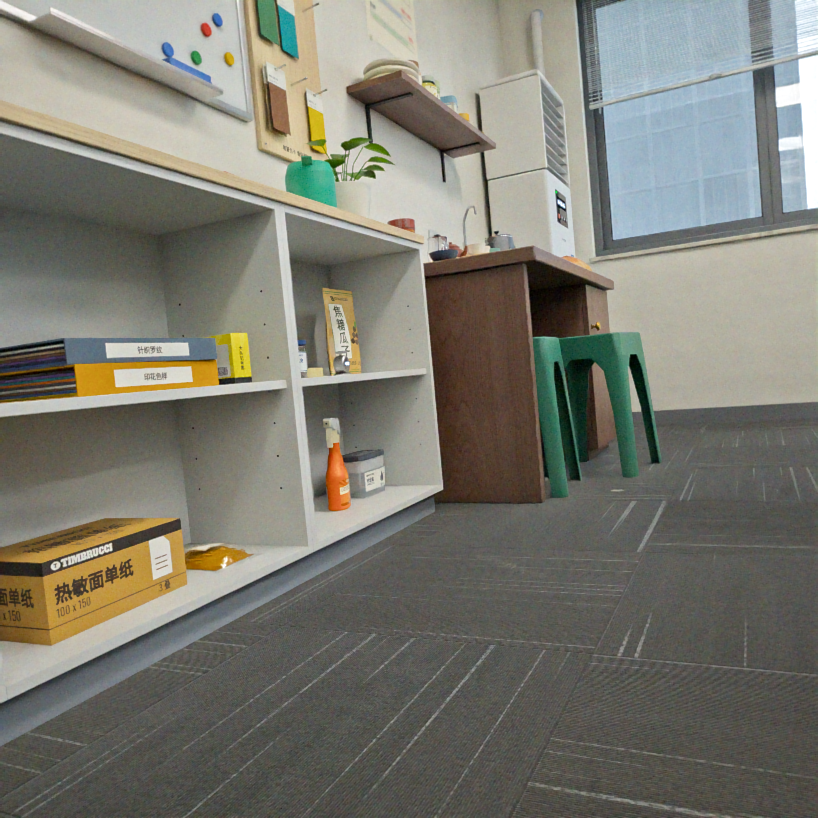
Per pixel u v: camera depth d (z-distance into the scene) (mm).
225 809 664
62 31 1265
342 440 2068
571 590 1197
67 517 1233
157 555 1115
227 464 1435
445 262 1991
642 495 1930
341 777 699
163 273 1465
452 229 3013
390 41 2569
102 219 1293
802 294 3316
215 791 695
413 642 1031
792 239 3315
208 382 1202
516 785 660
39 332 1206
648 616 1049
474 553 1491
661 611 1064
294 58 1973
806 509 1608
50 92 1280
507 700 828
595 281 2613
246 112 1763
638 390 2479
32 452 1181
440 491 2081
